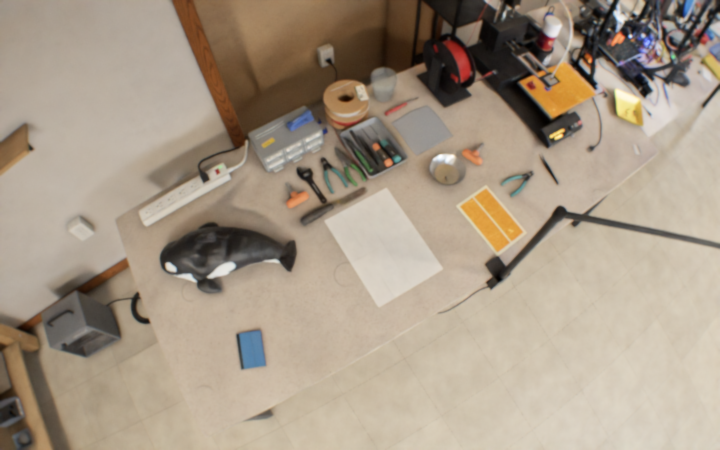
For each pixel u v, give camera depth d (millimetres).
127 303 1957
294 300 1190
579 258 1990
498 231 1250
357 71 2327
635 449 1595
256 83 2004
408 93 1454
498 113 1418
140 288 1209
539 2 1941
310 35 1913
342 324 1162
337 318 1168
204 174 1276
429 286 1196
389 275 1211
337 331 1155
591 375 1764
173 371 1114
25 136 1007
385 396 1782
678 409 1644
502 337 1861
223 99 1491
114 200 1596
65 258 1675
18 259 1467
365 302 1184
